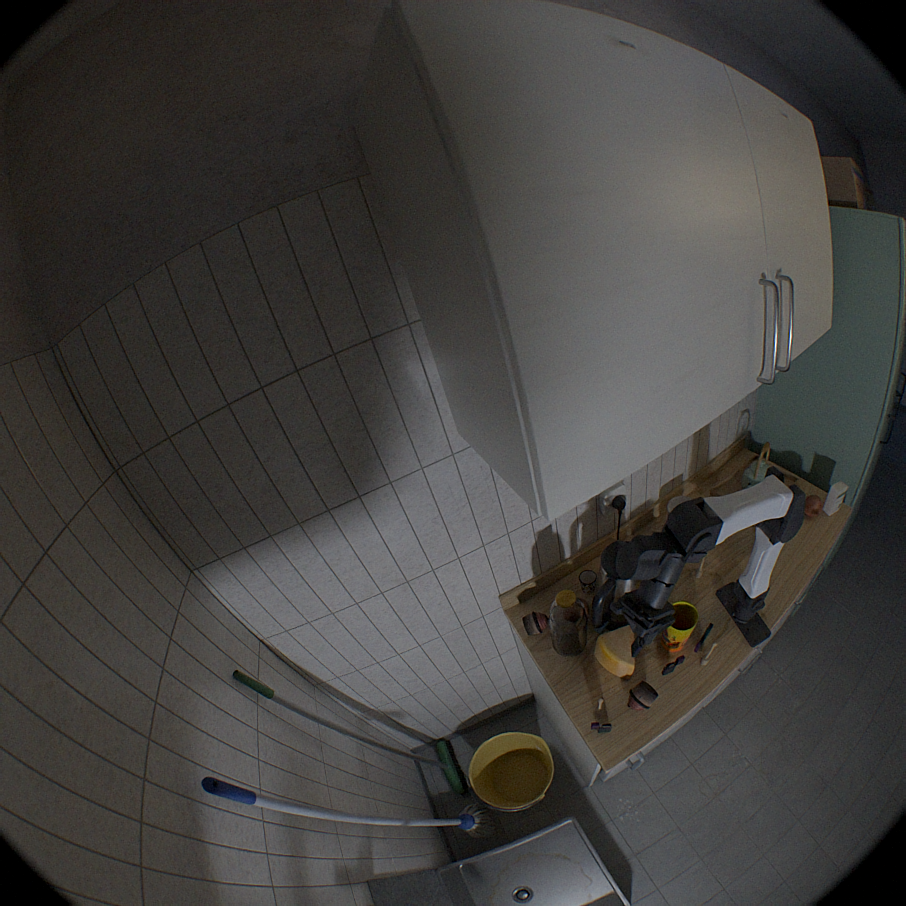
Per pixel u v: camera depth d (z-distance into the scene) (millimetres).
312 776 580
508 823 916
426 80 195
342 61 344
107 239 343
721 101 246
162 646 428
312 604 755
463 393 534
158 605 471
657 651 690
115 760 205
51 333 353
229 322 484
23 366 289
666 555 451
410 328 588
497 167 240
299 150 404
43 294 319
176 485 549
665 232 311
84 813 105
